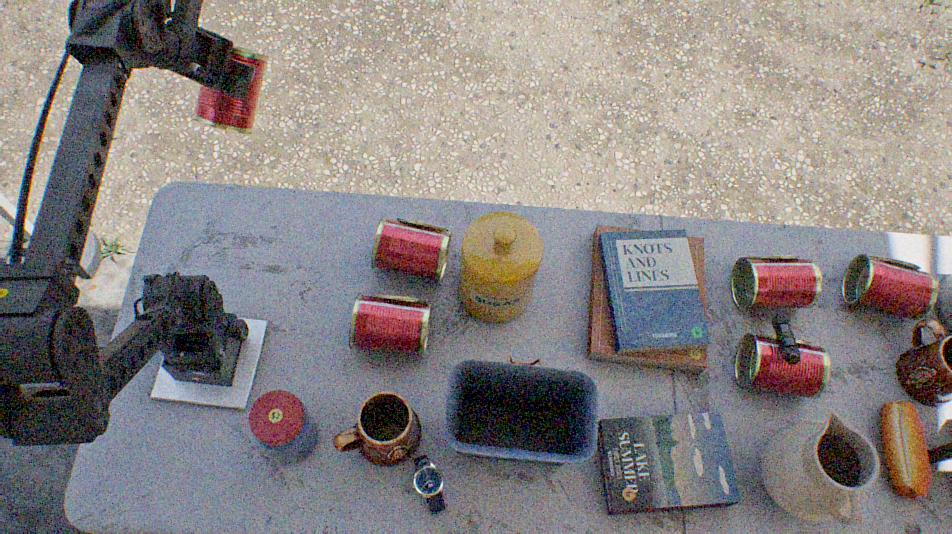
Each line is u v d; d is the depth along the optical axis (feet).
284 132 7.328
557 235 4.198
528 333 3.912
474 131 7.495
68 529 5.545
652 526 3.507
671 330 3.762
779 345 3.632
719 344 3.960
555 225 4.227
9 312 1.937
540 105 7.707
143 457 3.489
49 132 7.138
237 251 4.013
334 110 7.494
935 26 8.649
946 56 8.439
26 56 7.535
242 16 7.980
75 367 2.008
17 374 1.936
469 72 7.843
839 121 7.889
